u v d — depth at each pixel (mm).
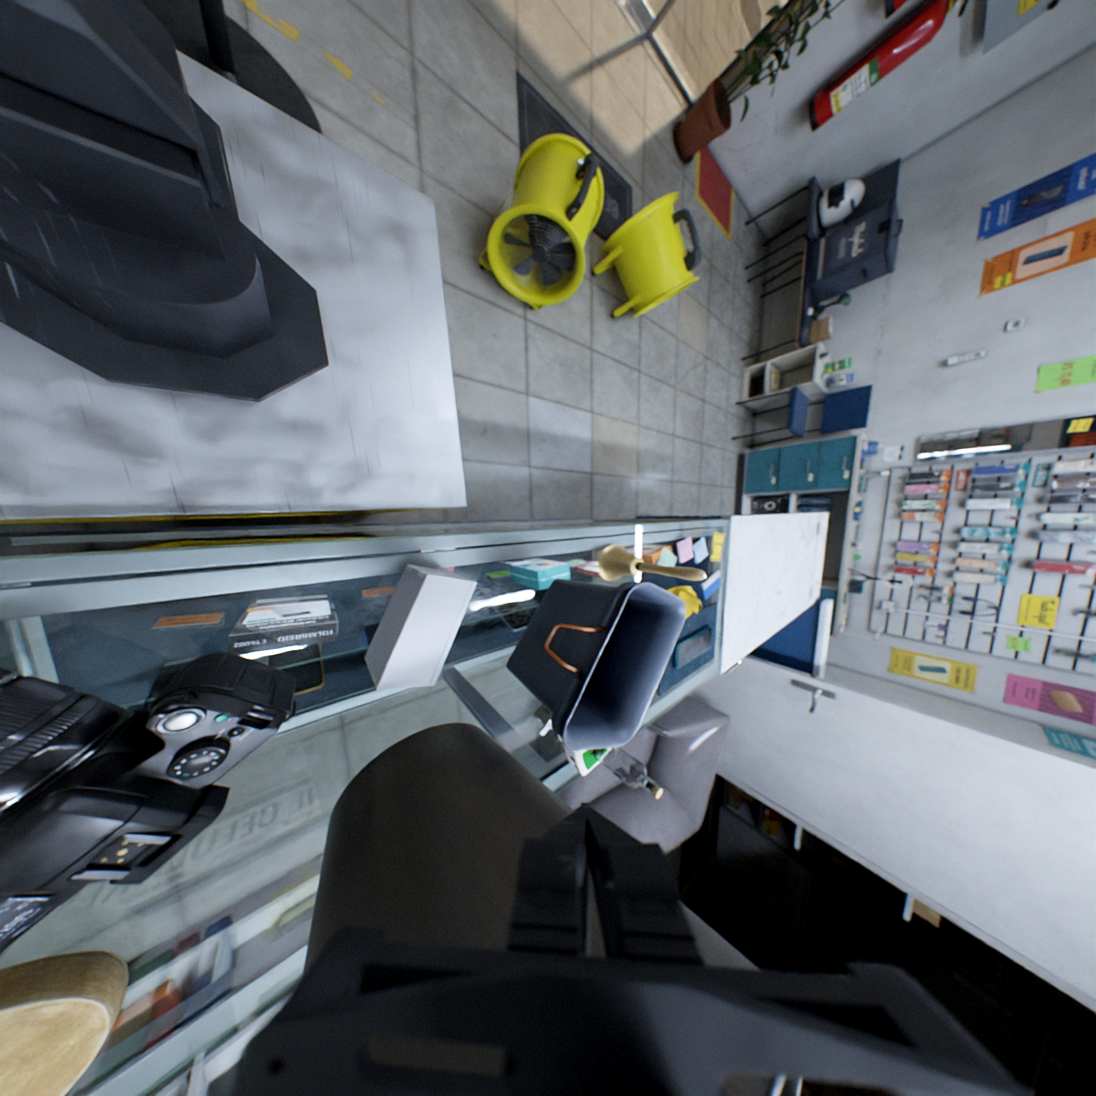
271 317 271
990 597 2149
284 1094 58
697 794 1456
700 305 2308
